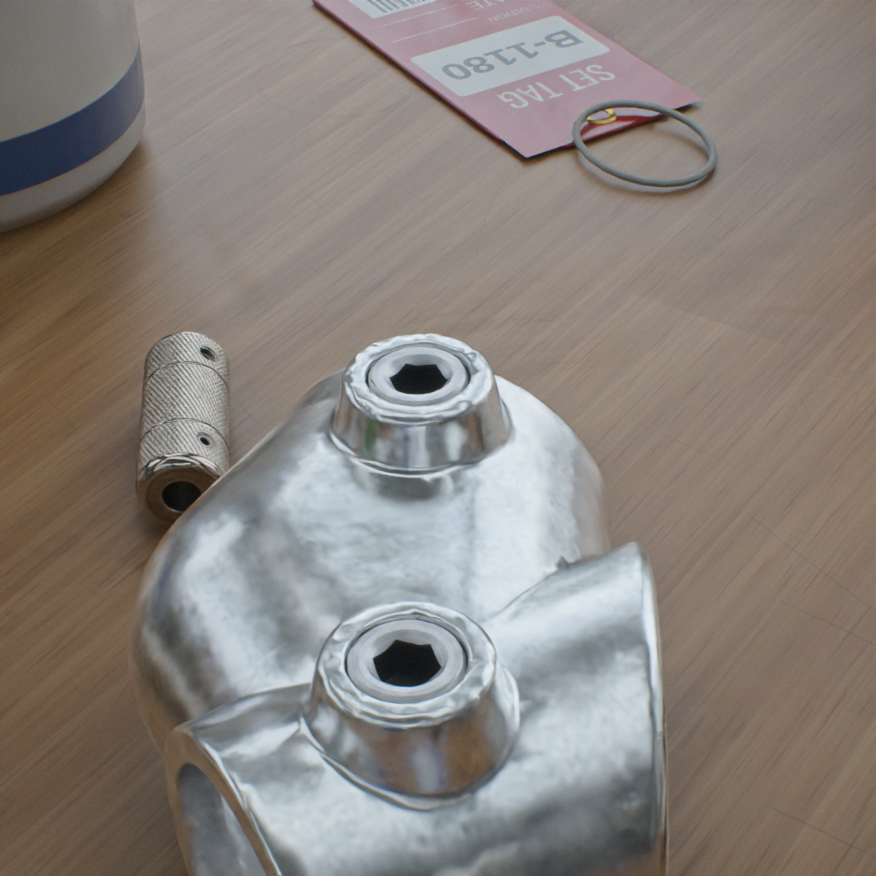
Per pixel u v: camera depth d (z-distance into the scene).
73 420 0.439
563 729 0.281
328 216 0.506
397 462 0.323
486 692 0.271
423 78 0.562
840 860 0.335
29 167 0.490
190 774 0.301
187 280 0.483
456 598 0.300
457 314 0.469
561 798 0.277
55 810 0.348
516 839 0.274
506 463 0.329
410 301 0.474
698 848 0.338
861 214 0.501
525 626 0.295
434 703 0.269
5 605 0.391
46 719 0.366
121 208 0.511
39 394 0.447
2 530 0.409
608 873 0.279
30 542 0.406
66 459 0.428
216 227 0.503
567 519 0.327
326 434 0.333
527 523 0.319
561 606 0.298
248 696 0.295
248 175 0.523
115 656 0.379
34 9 0.470
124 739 0.361
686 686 0.369
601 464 0.422
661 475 0.419
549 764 0.278
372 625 0.282
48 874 0.336
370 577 0.304
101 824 0.345
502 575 0.306
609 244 0.492
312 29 0.592
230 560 0.312
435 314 0.469
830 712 0.363
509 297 0.474
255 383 0.449
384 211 0.507
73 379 0.451
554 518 0.324
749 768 0.352
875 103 0.548
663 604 0.387
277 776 0.272
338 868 0.265
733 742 0.357
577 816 0.277
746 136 0.534
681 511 0.409
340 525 0.313
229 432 0.434
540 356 0.455
